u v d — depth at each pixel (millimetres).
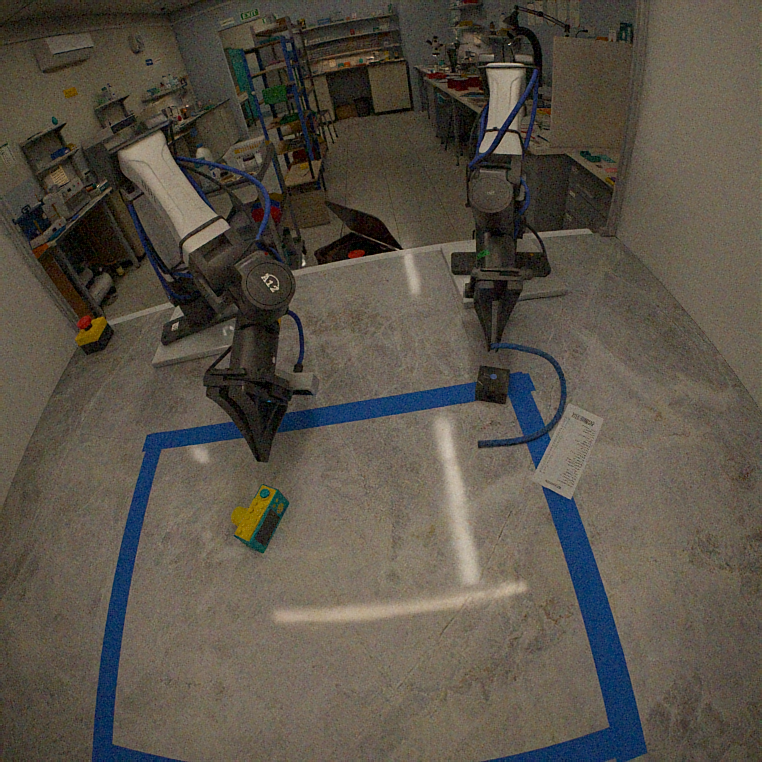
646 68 485
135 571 444
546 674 311
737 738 202
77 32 2406
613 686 285
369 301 737
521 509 435
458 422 531
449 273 760
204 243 415
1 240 590
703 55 349
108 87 3051
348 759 284
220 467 540
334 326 704
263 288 377
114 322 885
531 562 392
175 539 472
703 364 517
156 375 703
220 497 507
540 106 2121
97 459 585
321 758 286
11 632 378
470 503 452
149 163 381
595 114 1368
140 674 351
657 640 302
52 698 318
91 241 2978
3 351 601
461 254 755
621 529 392
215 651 370
